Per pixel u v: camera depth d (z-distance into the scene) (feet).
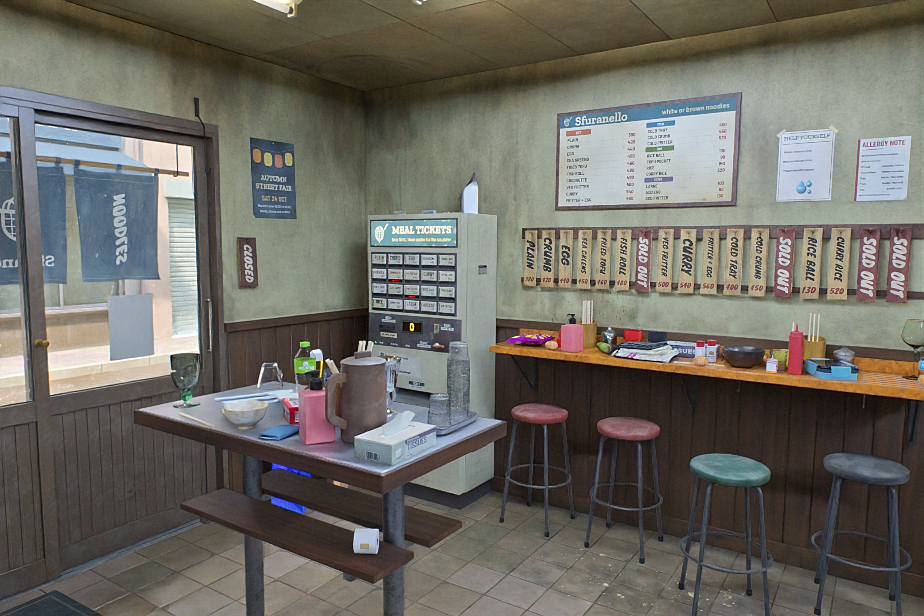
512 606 8.393
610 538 10.384
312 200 12.372
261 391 7.280
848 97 8.710
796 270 9.223
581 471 11.340
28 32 8.204
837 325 8.994
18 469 8.498
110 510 9.712
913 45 8.276
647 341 10.448
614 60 10.439
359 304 13.652
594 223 10.846
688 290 9.976
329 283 12.883
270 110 11.420
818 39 8.849
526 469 11.957
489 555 9.776
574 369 11.259
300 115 11.996
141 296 9.919
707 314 9.950
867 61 8.560
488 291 11.700
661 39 9.916
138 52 9.394
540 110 11.229
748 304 9.612
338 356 13.221
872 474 7.860
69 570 9.206
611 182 10.578
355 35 9.839
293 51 10.679
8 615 8.069
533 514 11.311
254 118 11.148
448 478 11.411
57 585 8.819
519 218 11.625
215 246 10.708
